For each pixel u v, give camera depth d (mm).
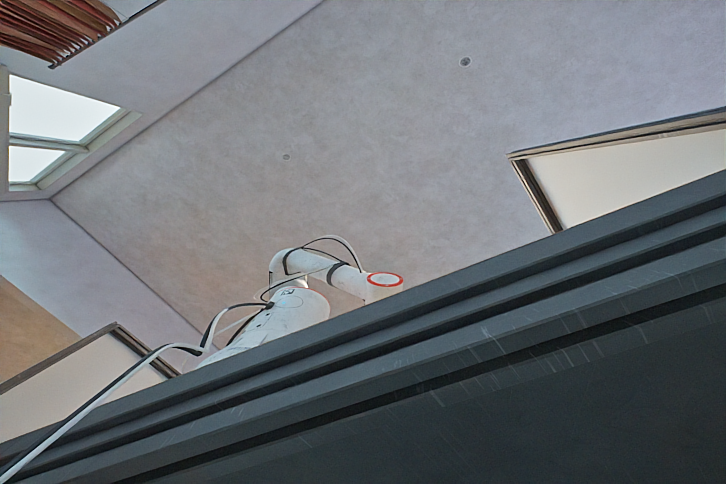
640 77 1961
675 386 207
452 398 152
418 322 180
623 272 144
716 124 323
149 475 183
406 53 2126
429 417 219
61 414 761
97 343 933
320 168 2629
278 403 162
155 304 3654
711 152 369
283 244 3072
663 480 241
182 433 174
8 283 2574
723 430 221
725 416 216
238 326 3771
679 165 417
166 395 218
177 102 2540
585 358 142
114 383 203
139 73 1985
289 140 2563
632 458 232
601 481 242
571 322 135
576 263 168
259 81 2386
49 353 3117
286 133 2540
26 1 1175
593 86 2026
